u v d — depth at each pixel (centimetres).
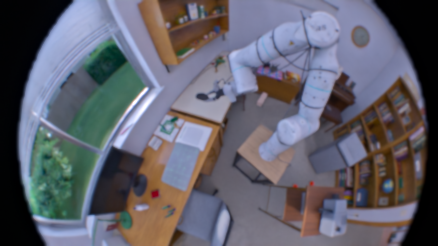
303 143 156.5
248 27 123.0
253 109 188.1
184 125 90.3
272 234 105.4
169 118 94.2
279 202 123.1
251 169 144.6
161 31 41.3
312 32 13.5
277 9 78.7
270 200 125.4
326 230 33.0
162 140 85.3
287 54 27.0
